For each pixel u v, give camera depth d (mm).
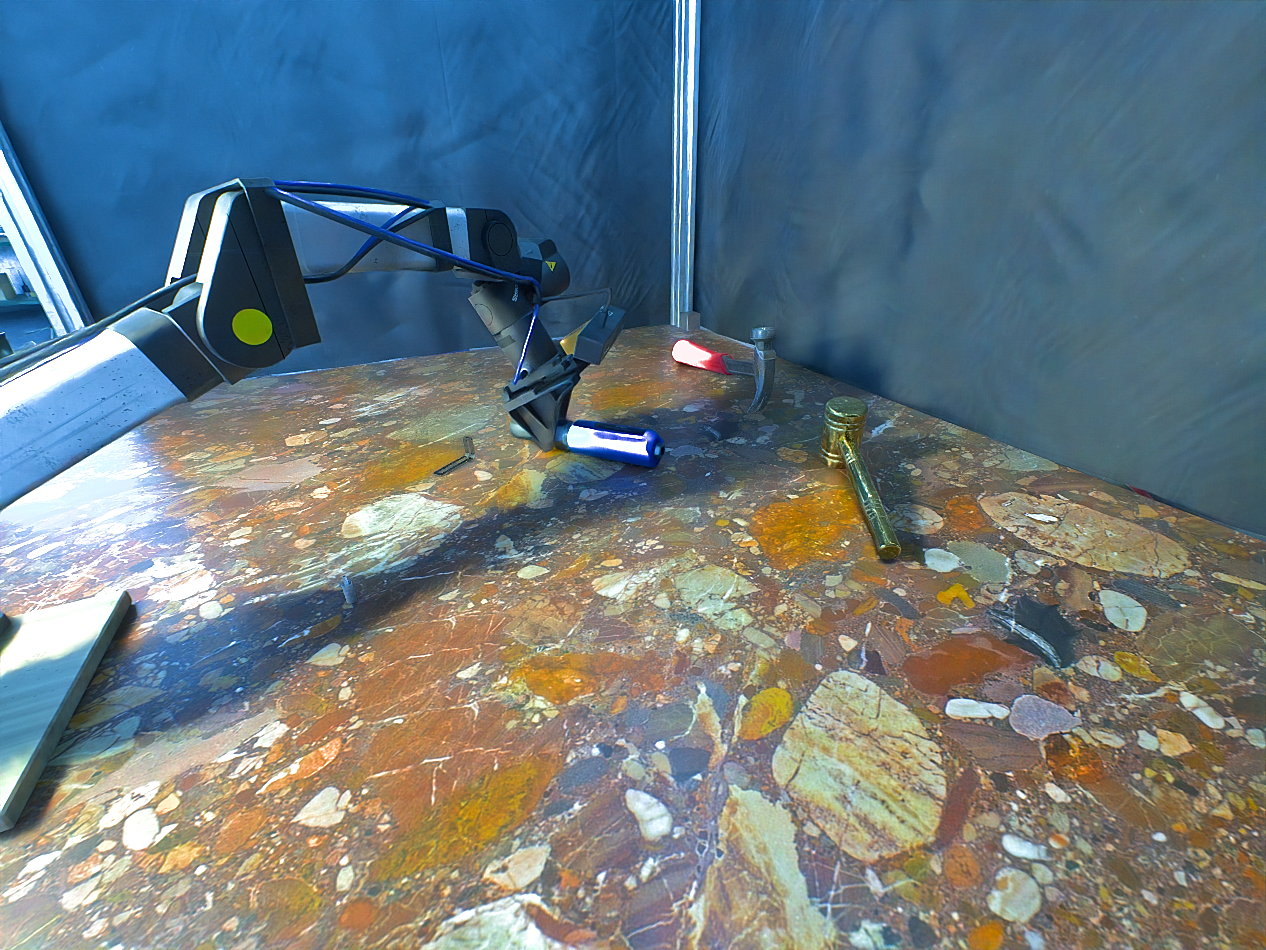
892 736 338
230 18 831
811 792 308
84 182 835
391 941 251
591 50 1046
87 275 882
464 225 535
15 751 327
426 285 1094
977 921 253
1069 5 558
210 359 402
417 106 976
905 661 390
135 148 845
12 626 423
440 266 528
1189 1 477
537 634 422
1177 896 259
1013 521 545
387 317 1095
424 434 775
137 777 325
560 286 666
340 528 562
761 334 742
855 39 786
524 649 408
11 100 775
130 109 827
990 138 650
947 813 296
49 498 633
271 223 395
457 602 457
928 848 281
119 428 379
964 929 250
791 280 999
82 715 365
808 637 413
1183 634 407
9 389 345
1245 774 311
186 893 270
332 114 930
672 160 1190
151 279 912
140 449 752
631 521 561
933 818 294
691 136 1151
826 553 505
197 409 889
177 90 845
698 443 727
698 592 461
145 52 813
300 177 940
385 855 284
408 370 1056
